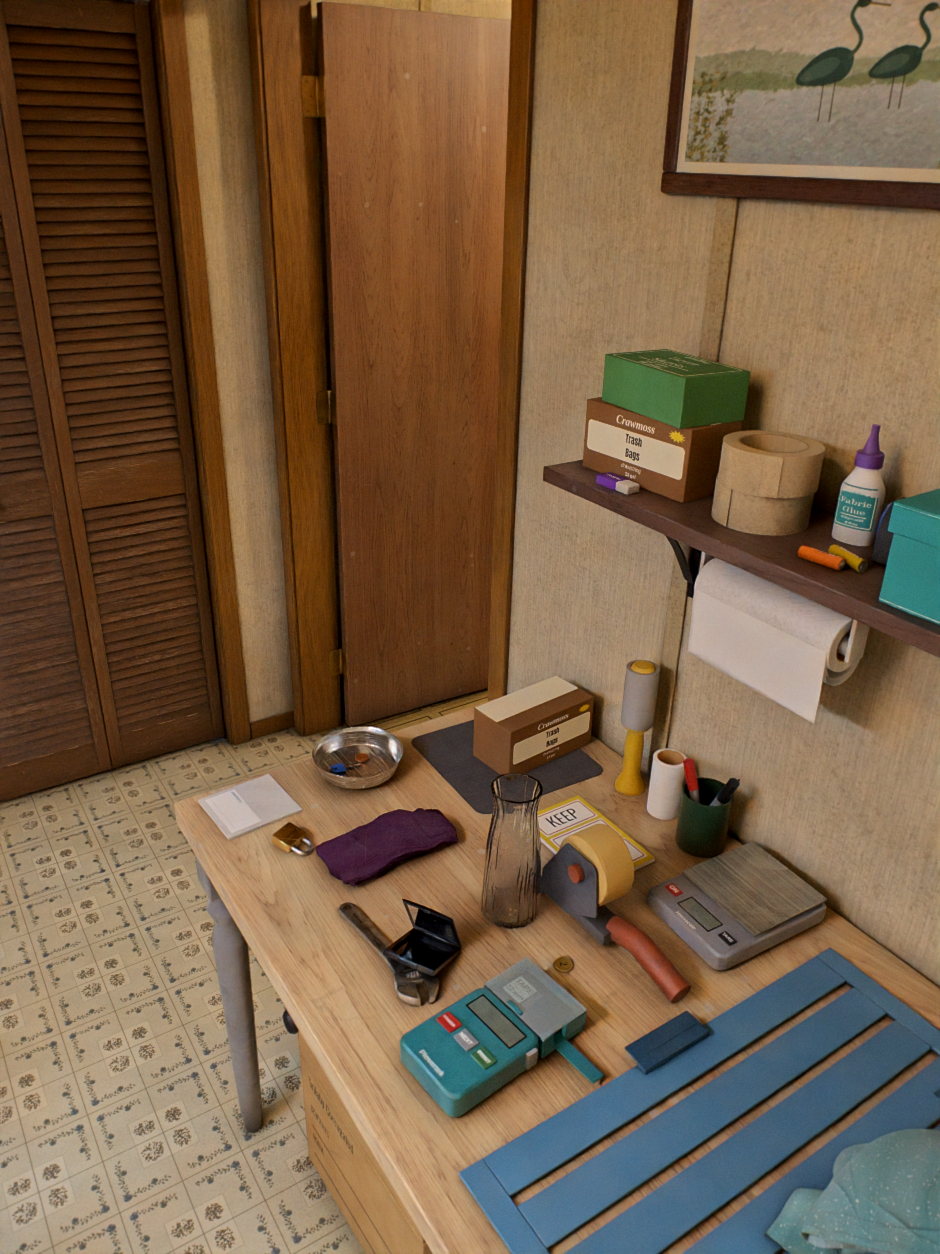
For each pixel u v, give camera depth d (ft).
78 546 8.363
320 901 4.316
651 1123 3.315
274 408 8.624
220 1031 6.654
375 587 9.637
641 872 4.534
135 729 9.365
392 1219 4.751
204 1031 6.651
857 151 3.383
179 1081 6.284
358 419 8.813
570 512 5.363
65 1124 5.979
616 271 4.623
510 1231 2.967
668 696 4.981
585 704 5.356
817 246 3.669
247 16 7.301
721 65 3.780
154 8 7.056
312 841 4.692
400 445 9.149
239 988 5.370
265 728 10.025
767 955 4.069
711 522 3.750
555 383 5.215
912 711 3.782
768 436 3.756
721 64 3.778
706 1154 3.213
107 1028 6.652
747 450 3.541
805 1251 2.888
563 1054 3.547
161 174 7.586
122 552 8.630
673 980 3.795
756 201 3.856
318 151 8.075
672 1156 3.204
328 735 5.310
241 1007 5.439
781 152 3.644
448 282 8.742
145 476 8.456
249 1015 5.511
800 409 3.908
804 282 3.754
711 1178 3.135
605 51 4.354
